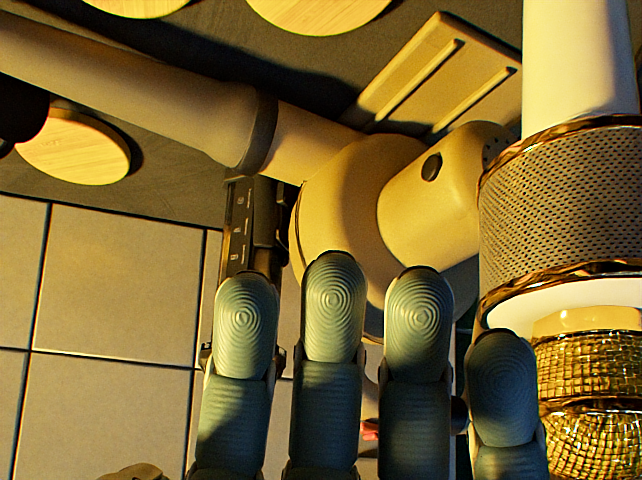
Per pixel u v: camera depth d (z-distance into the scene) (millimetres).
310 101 407
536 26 241
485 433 105
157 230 587
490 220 225
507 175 218
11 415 521
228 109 357
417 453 118
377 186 387
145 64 340
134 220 583
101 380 547
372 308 380
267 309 117
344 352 125
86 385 542
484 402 101
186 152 474
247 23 343
